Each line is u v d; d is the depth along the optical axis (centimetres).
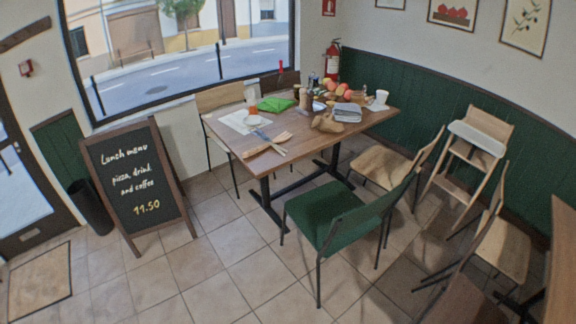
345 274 129.2
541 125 104.3
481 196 167.1
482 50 126.6
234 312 109.7
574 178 85.1
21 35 63.1
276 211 173.2
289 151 107.1
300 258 139.9
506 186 143.4
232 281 125.7
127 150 112.8
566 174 91.6
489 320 57.4
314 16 200.4
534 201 121.4
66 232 139.4
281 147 107.4
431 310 49.5
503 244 85.9
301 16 192.1
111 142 106.8
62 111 107.1
